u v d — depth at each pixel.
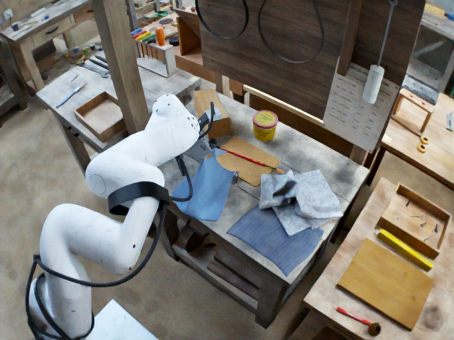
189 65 1.709
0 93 2.645
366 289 0.901
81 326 0.527
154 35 1.528
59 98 1.543
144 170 0.540
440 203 2.023
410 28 0.690
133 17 3.115
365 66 0.870
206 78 1.690
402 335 0.807
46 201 2.169
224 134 1.281
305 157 1.200
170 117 0.779
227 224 1.036
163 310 1.682
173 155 0.703
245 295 1.509
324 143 1.446
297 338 1.353
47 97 1.562
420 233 1.014
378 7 0.714
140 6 3.119
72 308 0.498
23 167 2.397
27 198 2.191
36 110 2.884
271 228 1.019
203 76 1.695
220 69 1.313
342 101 1.014
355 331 0.837
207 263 1.624
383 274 0.925
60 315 0.500
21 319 1.602
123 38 0.983
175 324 1.630
